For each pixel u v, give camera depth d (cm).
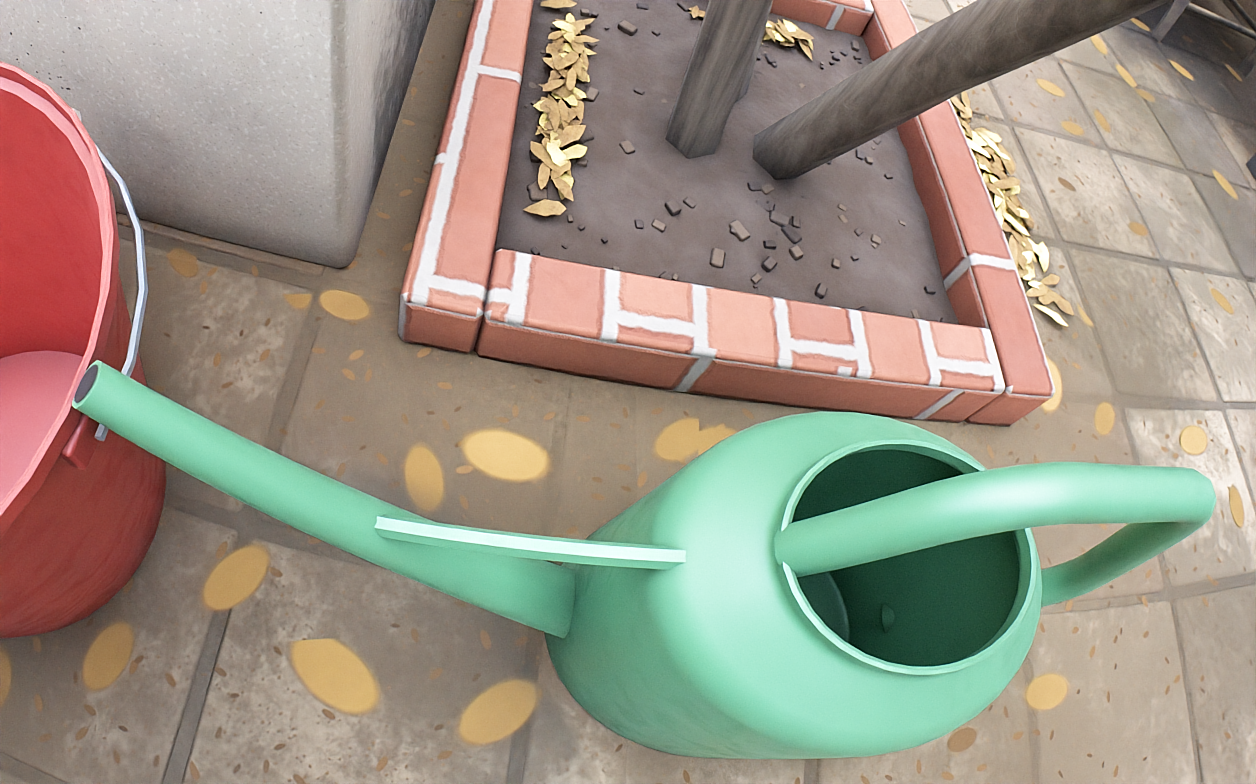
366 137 52.7
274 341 51.8
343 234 53.1
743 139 66.6
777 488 25.5
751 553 23.8
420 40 74.4
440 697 35.7
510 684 36.5
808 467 25.9
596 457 47.6
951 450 25.4
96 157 29.0
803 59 77.7
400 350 52.3
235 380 49.1
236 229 55.3
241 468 24.0
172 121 47.3
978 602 27.5
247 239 56.0
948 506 18.2
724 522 25.3
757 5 52.5
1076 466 17.3
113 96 46.6
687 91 61.3
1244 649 31.9
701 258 57.1
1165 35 104.5
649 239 58.3
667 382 50.3
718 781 32.2
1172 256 64.3
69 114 30.7
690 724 25.0
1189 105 88.6
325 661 36.6
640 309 48.6
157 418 22.3
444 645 38.0
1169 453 46.5
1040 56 33.1
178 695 34.0
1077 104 83.7
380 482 45.2
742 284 55.5
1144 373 53.0
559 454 47.6
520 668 37.2
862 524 20.4
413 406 49.3
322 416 48.1
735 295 50.0
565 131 64.3
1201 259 64.2
